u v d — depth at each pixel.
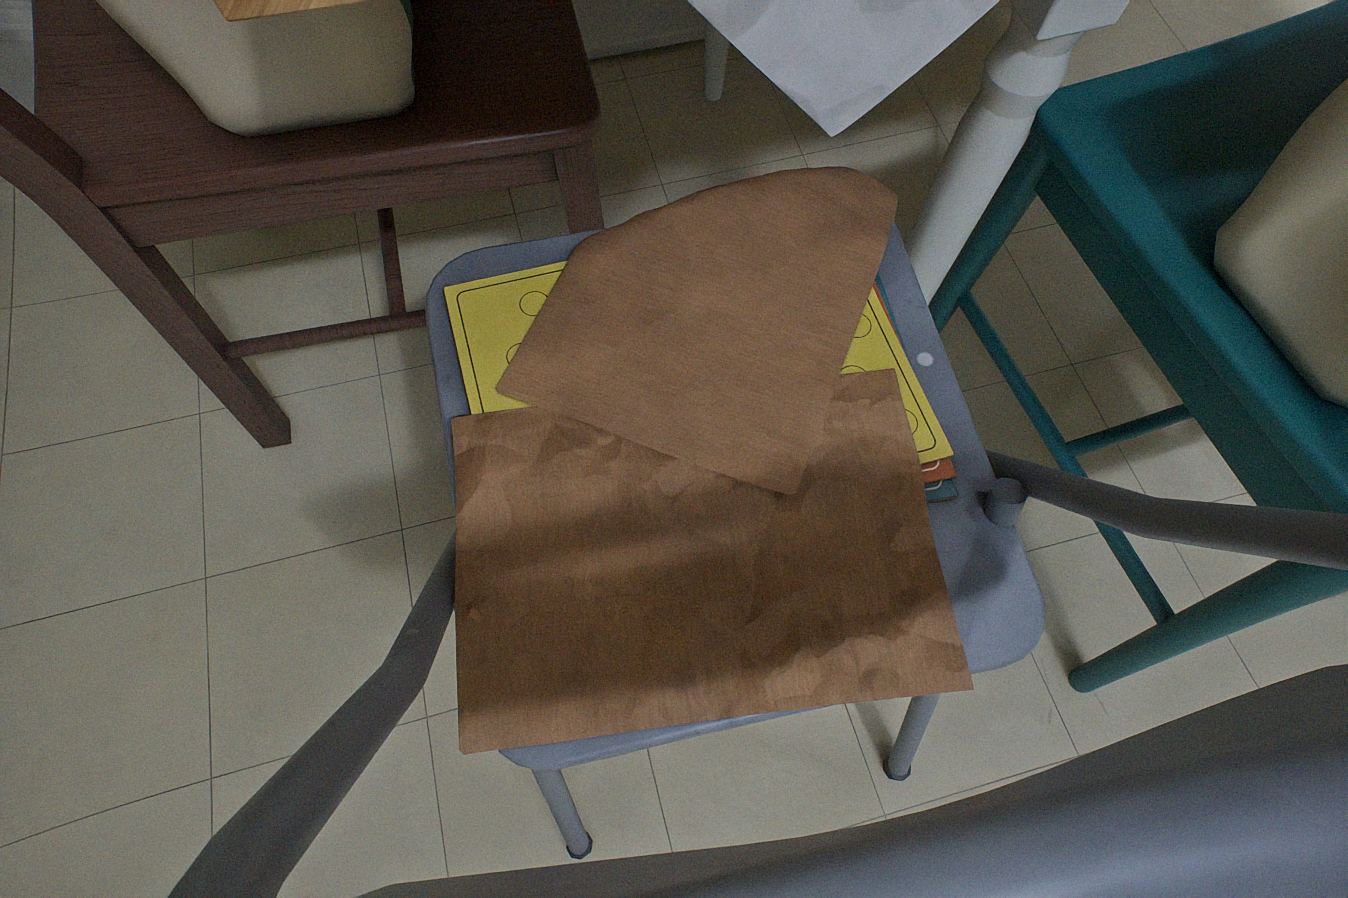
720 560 0.489
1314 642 0.933
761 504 0.496
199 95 0.583
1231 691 0.908
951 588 0.490
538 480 0.500
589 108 0.654
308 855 0.826
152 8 0.525
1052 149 0.655
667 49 1.328
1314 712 0.232
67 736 0.873
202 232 0.679
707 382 0.530
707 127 1.258
